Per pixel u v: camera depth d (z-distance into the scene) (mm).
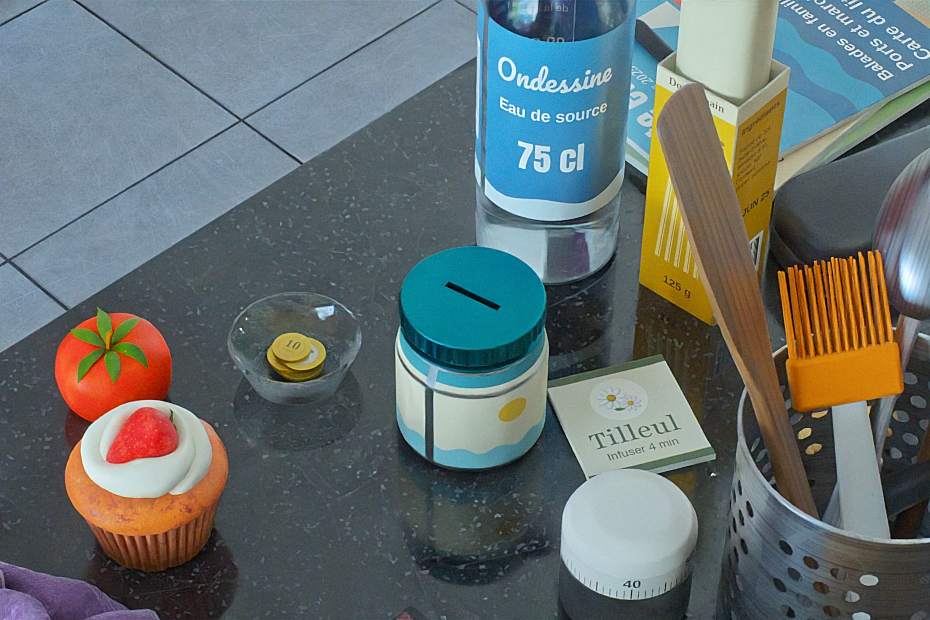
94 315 1252
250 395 1212
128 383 1170
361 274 1275
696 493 1169
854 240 1238
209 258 1283
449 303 1134
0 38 2851
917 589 1005
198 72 2809
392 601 1121
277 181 1326
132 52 2834
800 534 1000
